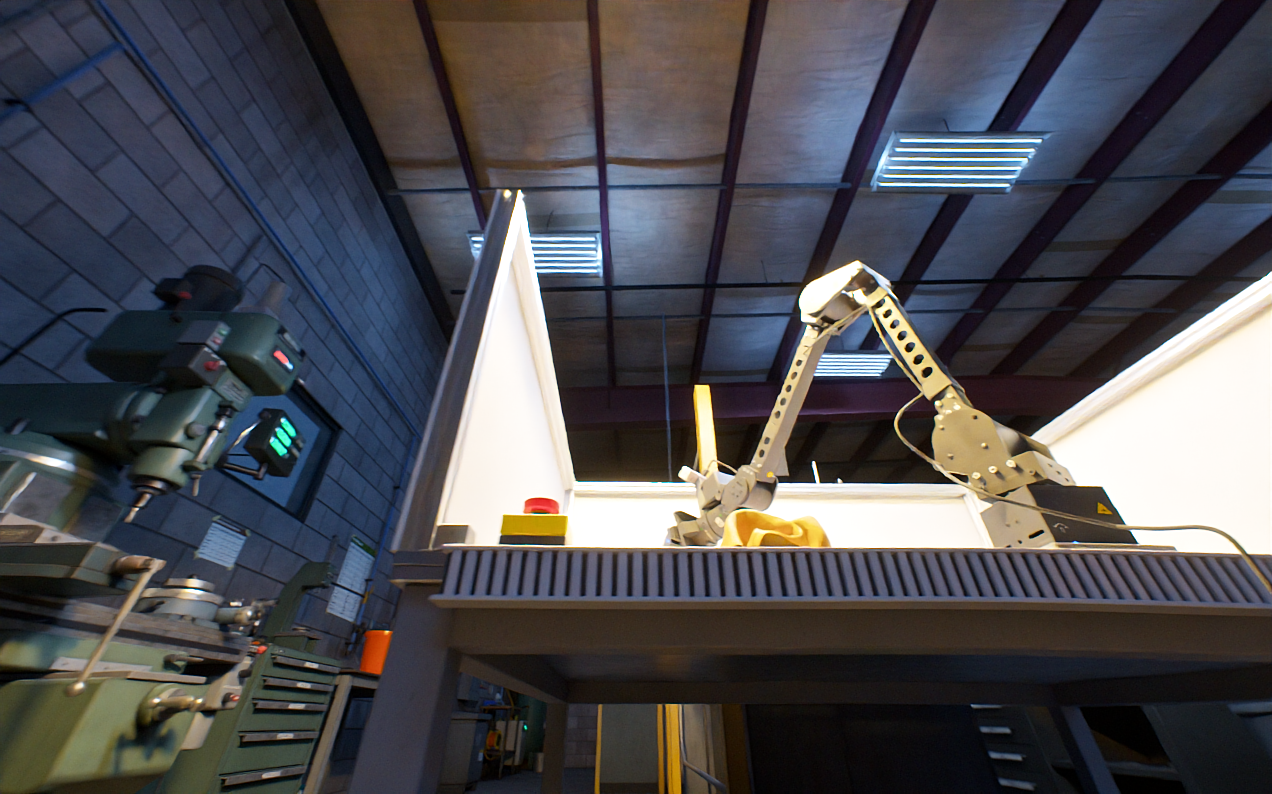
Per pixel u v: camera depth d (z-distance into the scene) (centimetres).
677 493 165.8
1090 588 40.0
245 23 301.0
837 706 141.1
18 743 96.9
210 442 152.7
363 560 429.9
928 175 420.0
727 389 733.6
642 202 497.8
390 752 35.5
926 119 440.0
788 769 129.4
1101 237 563.1
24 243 194.9
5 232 189.4
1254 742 190.2
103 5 219.0
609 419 700.1
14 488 129.3
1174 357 106.4
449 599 37.9
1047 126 453.1
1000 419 886.5
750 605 39.6
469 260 550.1
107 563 106.1
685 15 367.3
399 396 497.0
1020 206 521.0
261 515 312.2
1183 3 381.2
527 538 48.6
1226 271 582.0
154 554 244.8
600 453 941.1
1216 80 430.1
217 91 280.4
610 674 111.3
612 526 159.3
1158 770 197.6
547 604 39.1
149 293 241.3
